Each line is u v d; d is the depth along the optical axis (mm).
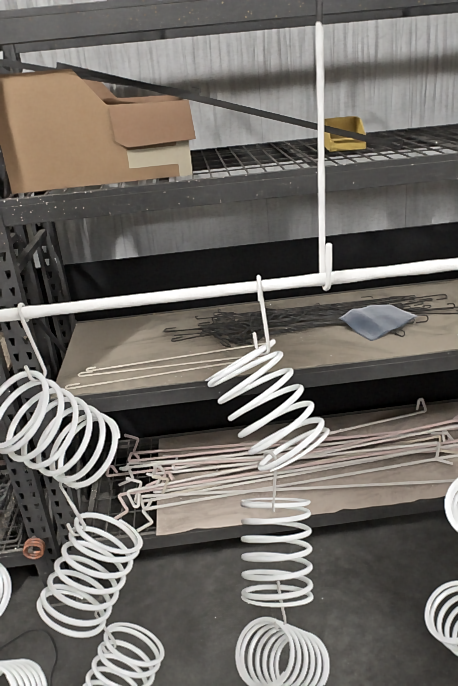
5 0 2087
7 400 563
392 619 1987
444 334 1952
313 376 1846
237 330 2068
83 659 1951
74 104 1527
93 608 617
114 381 1847
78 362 1999
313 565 2228
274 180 1572
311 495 2165
